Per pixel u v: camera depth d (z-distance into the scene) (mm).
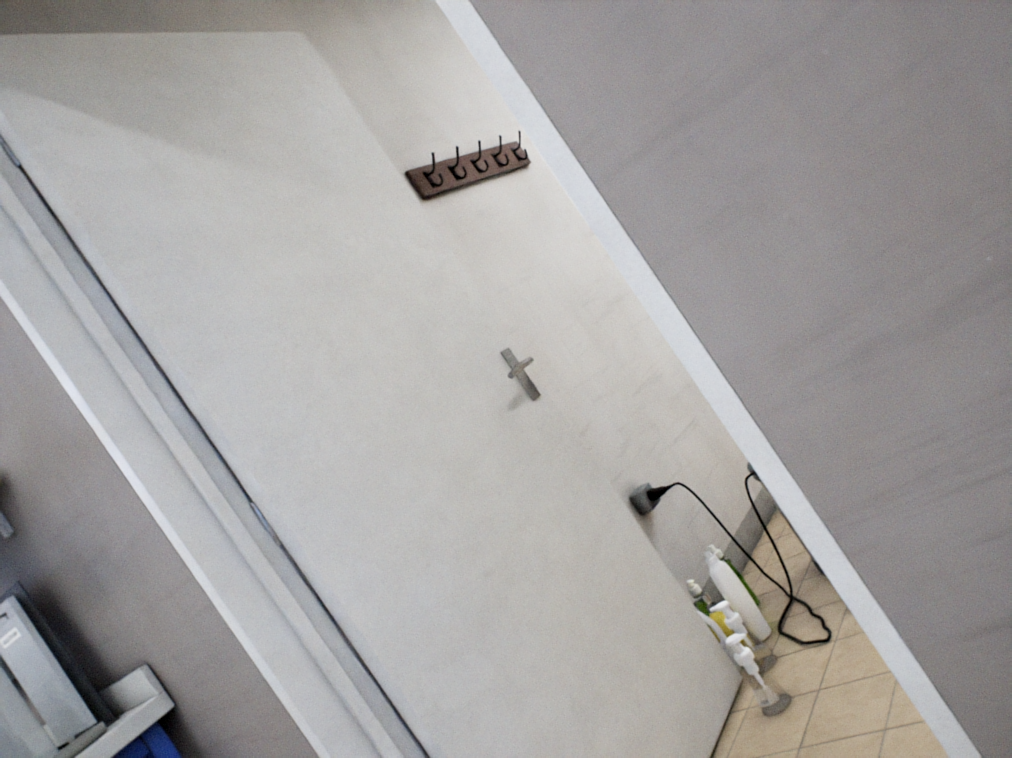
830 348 793
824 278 774
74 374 1448
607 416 2880
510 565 1890
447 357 2072
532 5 819
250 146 1935
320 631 1542
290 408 1668
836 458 827
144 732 1616
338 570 1572
